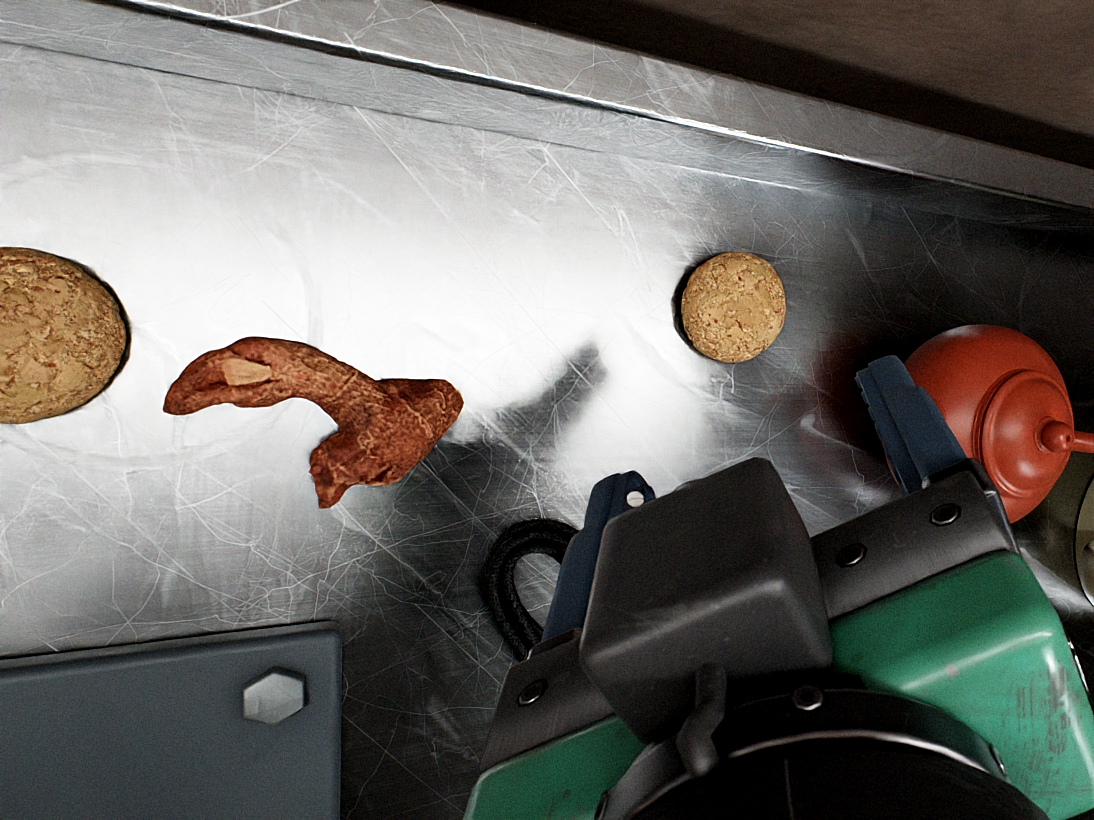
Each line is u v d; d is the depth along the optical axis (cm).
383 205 22.6
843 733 8.1
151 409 20.2
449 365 23.9
